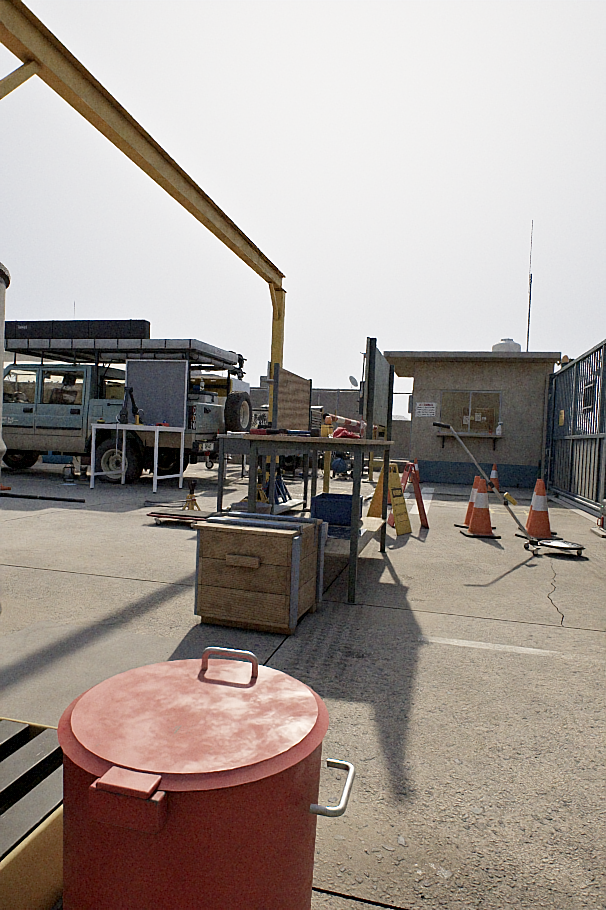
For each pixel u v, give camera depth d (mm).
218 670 875
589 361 7659
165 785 596
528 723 1665
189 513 5027
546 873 1080
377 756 1457
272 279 6319
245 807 619
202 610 2394
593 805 1293
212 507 6326
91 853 630
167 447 8888
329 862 1085
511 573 3639
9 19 2579
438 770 1406
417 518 6121
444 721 1656
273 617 2302
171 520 5258
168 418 8359
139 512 5694
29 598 2679
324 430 3922
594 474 7138
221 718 727
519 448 11543
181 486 8273
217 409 9293
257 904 636
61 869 964
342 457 11846
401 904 993
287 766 642
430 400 11951
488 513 5080
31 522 4824
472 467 11769
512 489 10935
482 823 1215
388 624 2517
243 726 709
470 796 1307
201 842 605
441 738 1560
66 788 674
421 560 3927
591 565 3999
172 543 4162
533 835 1184
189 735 683
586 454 7580
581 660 2182
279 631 2338
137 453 8674
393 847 1132
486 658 2162
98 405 8758
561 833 1194
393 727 1609
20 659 1971
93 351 8815
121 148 3529
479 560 4010
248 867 626
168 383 8346
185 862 604
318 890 1022
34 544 3921
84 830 637
